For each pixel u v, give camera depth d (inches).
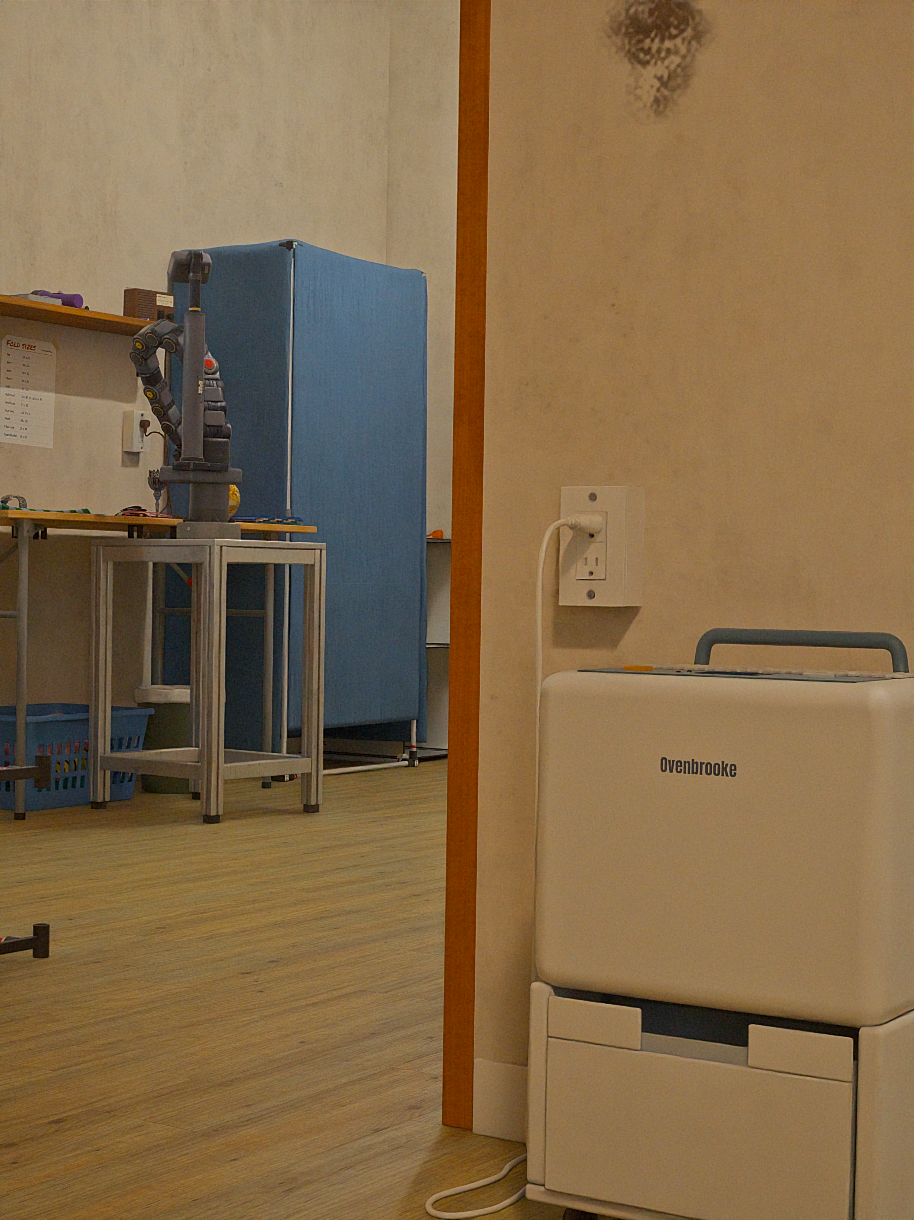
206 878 155.89
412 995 112.65
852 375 75.50
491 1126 83.70
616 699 68.41
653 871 67.65
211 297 238.42
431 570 273.02
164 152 240.64
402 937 131.24
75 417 229.03
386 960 123.07
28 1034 101.13
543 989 70.16
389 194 278.96
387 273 247.53
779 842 65.18
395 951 126.16
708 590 78.73
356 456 243.15
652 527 80.05
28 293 222.43
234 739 236.71
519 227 83.37
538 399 82.88
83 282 229.63
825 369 76.09
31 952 123.49
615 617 80.95
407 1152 81.27
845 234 75.64
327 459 238.31
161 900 144.71
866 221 75.19
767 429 77.38
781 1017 68.44
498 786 83.93
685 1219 67.18
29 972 117.17
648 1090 67.65
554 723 69.72
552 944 69.77
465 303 84.80
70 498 228.63
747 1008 66.03
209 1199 74.53
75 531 229.41
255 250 234.65
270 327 233.29
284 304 232.29
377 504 246.93
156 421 240.50
